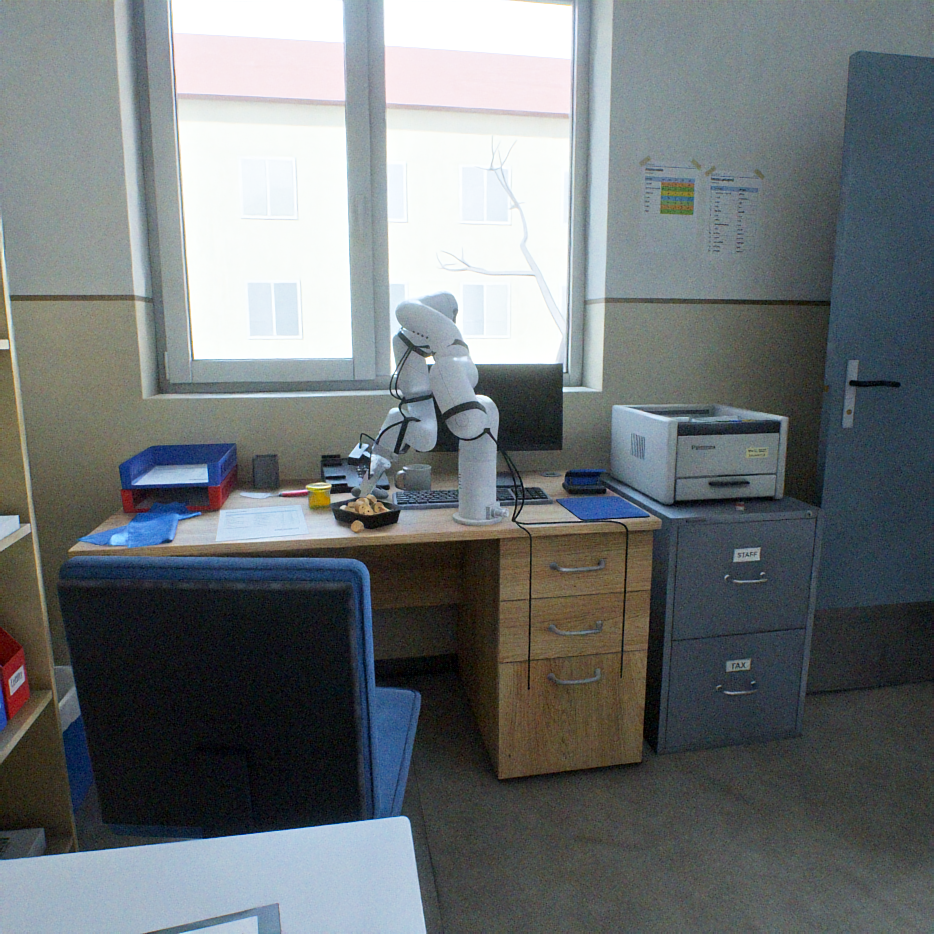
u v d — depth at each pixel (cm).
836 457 216.5
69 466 213.9
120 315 208.9
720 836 166.3
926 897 146.3
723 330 245.9
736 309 245.4
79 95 196.2
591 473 210.0
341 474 211.2
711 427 195.5
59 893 57.6
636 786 185.6
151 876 59.7
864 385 206.7
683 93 228.1
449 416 161.7
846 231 203.4
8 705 134.2
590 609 179.8
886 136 200.0
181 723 96.1
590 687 184.0
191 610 91.3
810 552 196.2
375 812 103.0
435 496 193.1
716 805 177.5
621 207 231.2
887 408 216.1
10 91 192.7
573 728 185.3
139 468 198.3
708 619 193.9
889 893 147.7
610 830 168.9
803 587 197.9
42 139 196.4
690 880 152.7
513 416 215.5
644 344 241.4
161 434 217.3
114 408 213.3
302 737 96.3
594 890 150.2
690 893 149.0
